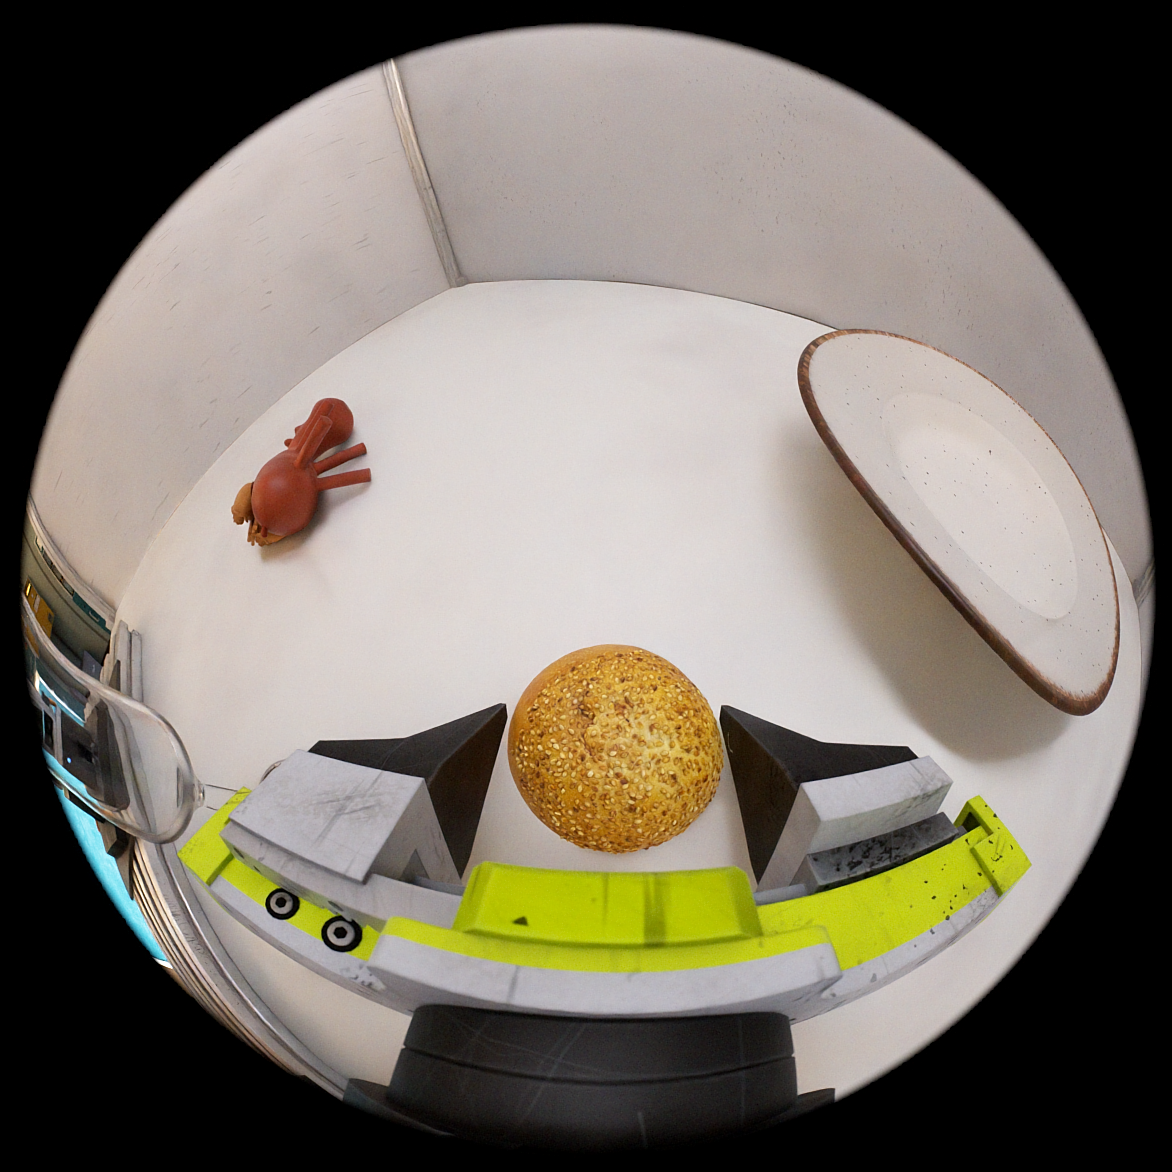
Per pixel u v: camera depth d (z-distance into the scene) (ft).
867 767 0.214
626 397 0.820
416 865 0.193
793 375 0.812
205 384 1.057
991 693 0.362
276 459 0.664
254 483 0.638
